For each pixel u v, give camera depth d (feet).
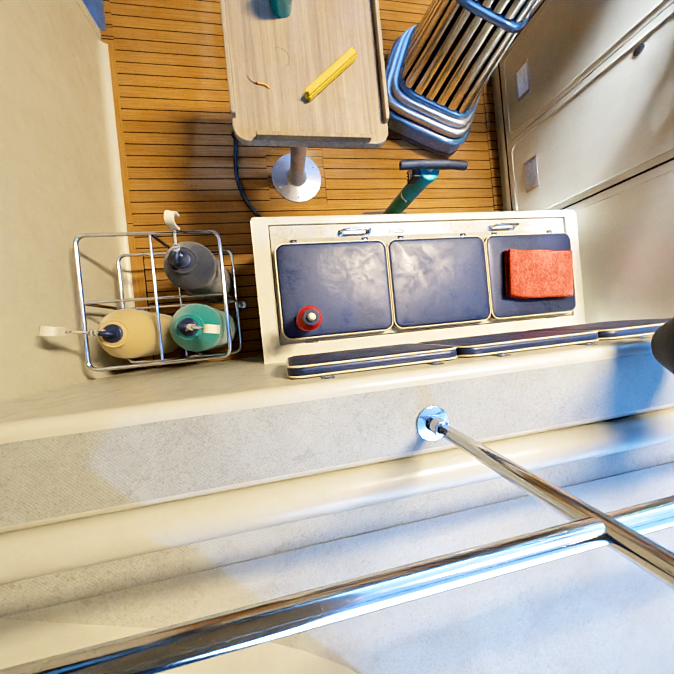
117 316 3.046
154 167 4.396
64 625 1.453
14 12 2.809
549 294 3.649
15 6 2.828
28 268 2.683
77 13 3.805
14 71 2.743
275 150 4.743
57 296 2.995
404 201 4.049
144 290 4.369
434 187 5.236
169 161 4.434
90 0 4.258
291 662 1.604
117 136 4.320
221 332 3.399
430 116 4.545
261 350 4.675
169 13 4.452
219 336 3.377
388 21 5.102
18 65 2.795
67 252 3.198
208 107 4.544
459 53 3.686
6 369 2.380
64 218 3.204
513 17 3.219
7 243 2.499
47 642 1.375
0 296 2.391
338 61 2.499
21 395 2.489
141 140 4.366
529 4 3.101
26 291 2.638
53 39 3.309
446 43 3.626
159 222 4.402
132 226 4.346
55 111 3.228
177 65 4.467
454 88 4.109
